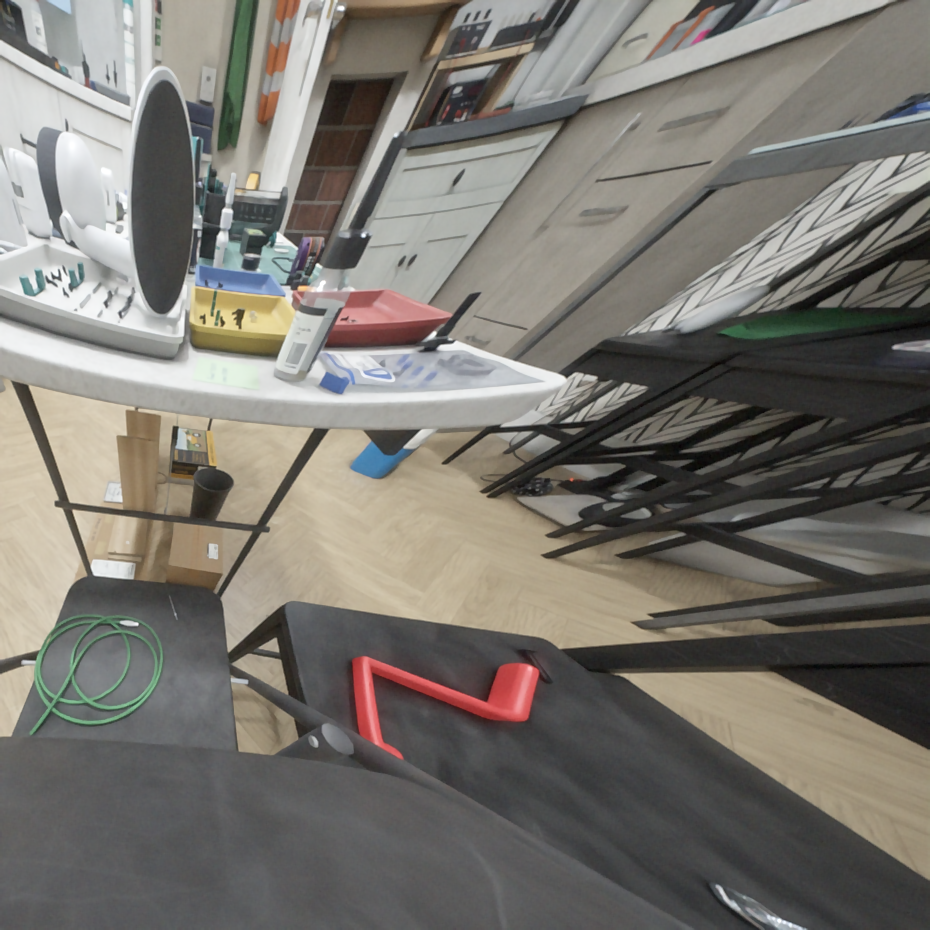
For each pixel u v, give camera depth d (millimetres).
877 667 358
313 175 2100
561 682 421
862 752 910
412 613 1041
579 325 1722
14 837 82
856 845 359
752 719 928
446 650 432
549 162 1920
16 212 399
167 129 274
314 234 2237
